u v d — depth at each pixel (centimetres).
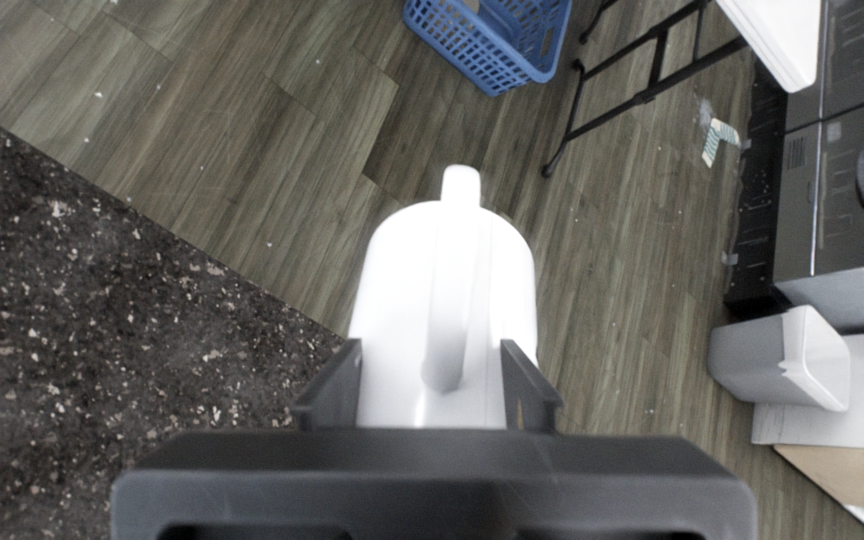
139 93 129.5
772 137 265.9
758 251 242.9
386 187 161.8
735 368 220.2
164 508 8.4
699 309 236.0
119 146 125.2
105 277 38.9
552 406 11.6
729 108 280.1
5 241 36.1
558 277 193.7
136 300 39.7
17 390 35.2
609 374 199.1
